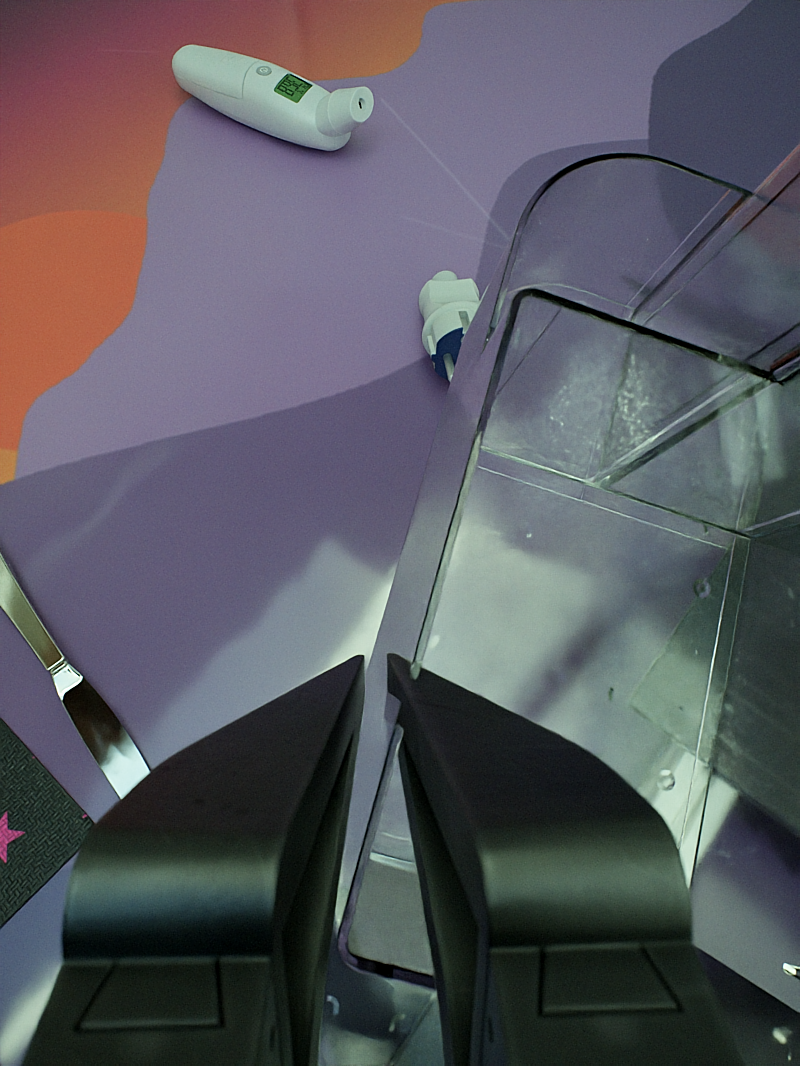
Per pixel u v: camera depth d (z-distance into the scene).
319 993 0.097
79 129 0.502
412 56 0.555
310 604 0.362
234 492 0.387
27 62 0.530
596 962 0.065
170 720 0.335
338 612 0.361
